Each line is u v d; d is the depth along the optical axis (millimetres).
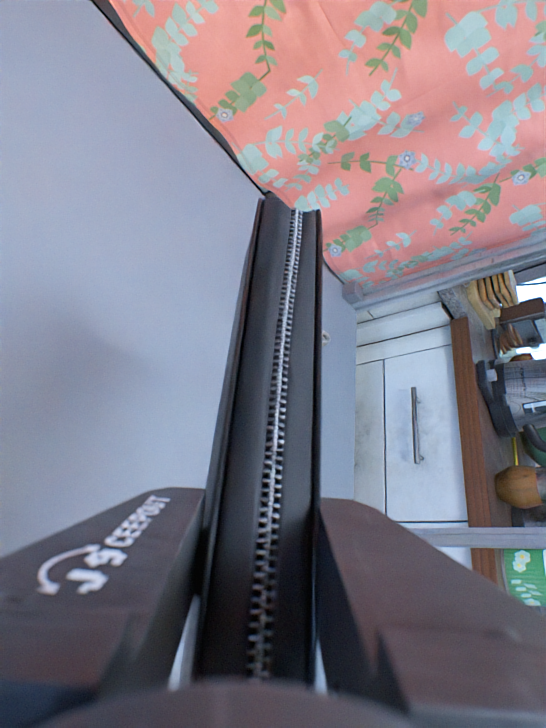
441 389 1014
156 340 458
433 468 951
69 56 441
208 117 602
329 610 94
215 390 513
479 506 851
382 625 70
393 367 1109
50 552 86
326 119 581
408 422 1027
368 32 494
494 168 615
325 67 534
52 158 403
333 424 714
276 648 100
